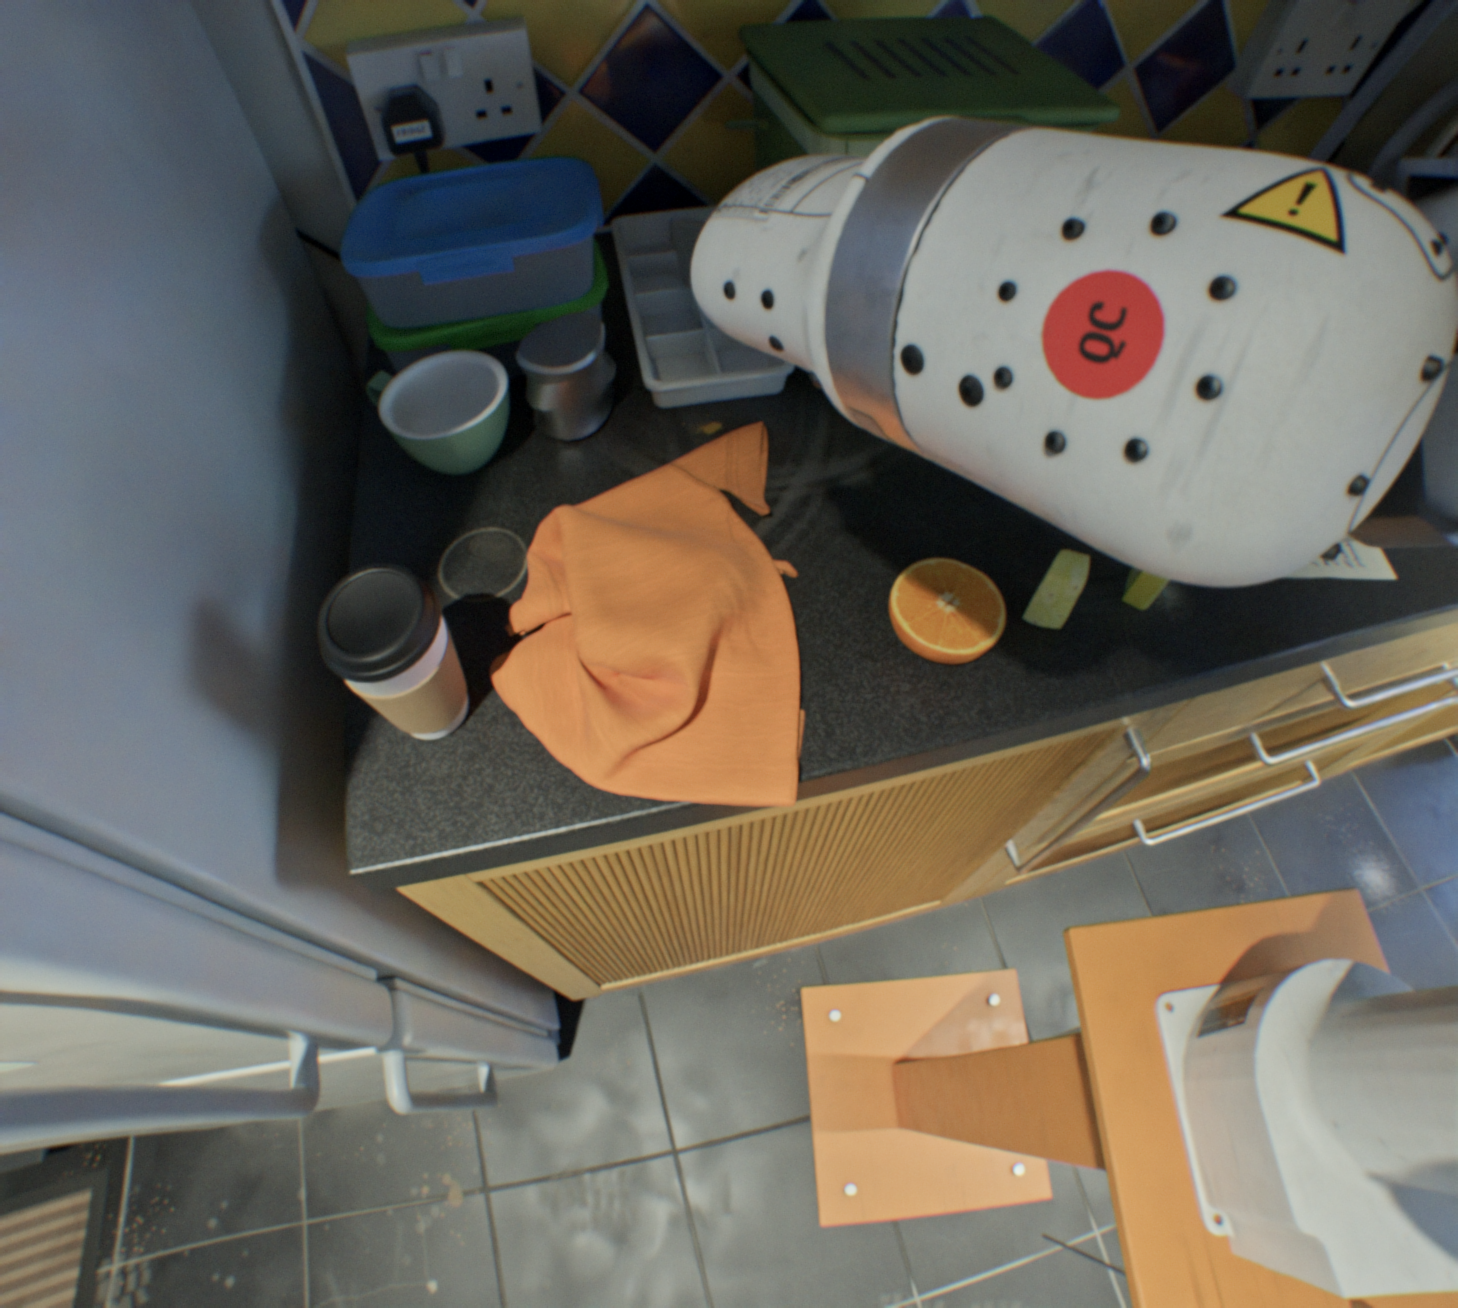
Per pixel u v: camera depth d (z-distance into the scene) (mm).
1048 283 116
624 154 661
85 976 249
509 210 519
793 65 469
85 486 295
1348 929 424
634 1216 1042
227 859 362
